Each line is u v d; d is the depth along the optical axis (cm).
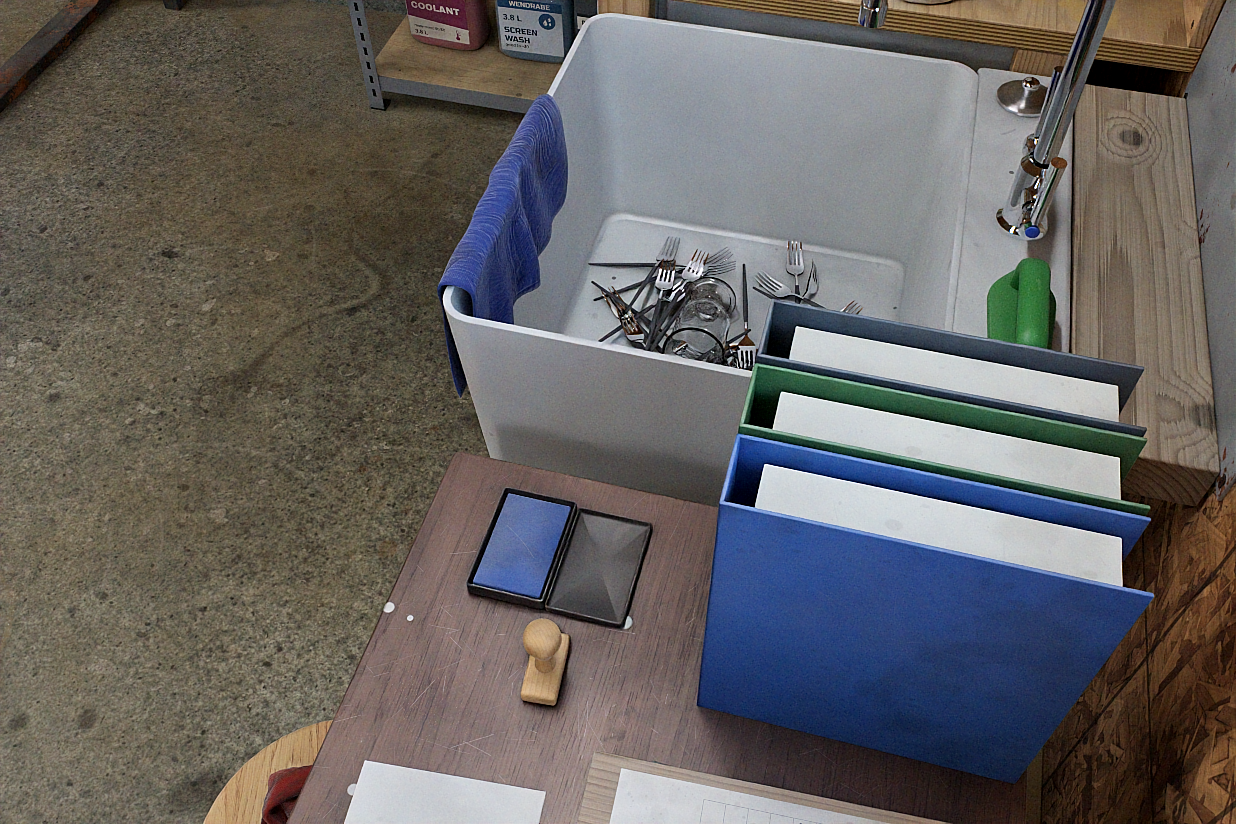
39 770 166.4
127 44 288.7
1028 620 69.6
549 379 110.4
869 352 78.2
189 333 223.2
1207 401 100.2
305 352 219.8
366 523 194.1
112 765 166.9
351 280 232.6
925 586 69.7
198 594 185.3
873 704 83.6
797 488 70.9
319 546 191.2
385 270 234.5
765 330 78.0
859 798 87.1
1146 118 126.7
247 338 222.3
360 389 213.6
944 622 72.4
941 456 72.4
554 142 129.1
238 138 263.3
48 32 286.4
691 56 141.1
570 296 150.5
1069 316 106.7
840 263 155.8
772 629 79.0
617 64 144.7
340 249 238.7
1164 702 98.7
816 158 147.1
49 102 272.8
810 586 73.3
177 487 199.2
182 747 168.6
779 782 87.9
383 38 289.8
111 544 191.7
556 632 88.5
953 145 134.0
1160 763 96.7
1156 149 123.1
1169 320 106.6
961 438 73.3
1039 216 104.8
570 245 146.5
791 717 89.0
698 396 106.2
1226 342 100.4
